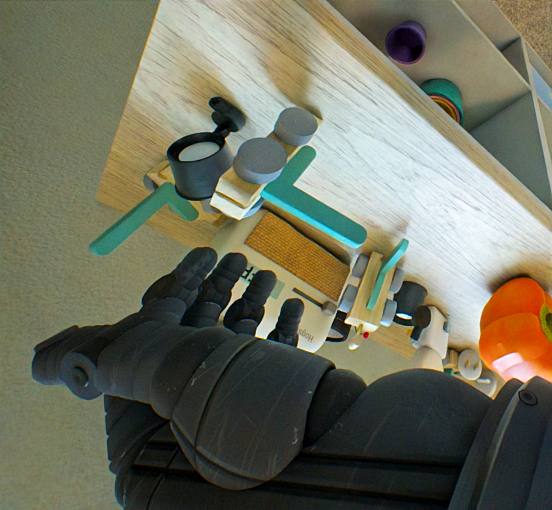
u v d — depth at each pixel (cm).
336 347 43.6
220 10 17.7
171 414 7.1
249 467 6.1
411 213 26.3
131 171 28.8
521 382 7.5
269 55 19.0
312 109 21.1
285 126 16.6
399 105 19.8
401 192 24.9
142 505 6.5
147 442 7.4
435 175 23.1
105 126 38.1
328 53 18.3
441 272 31.4
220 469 6.1
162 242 36.3
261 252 25.9
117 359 7.6
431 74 50.3
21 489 23.3
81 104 37.6
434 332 34.0
